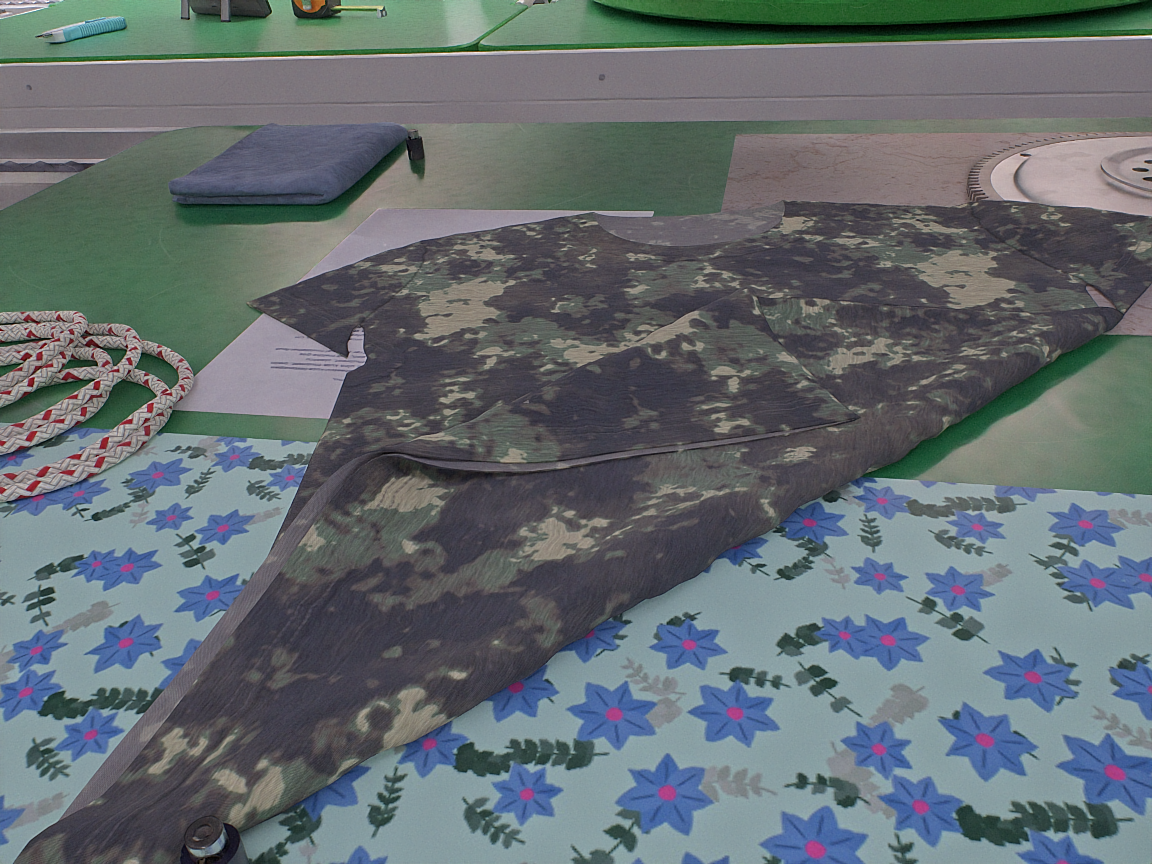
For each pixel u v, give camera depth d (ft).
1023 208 1.972
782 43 3.916
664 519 1.134
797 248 1.939
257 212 2.379
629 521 1.164
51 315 1.837
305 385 1.581
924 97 3.869
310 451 1.393
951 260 1.841
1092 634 0.995
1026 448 1.304
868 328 1.603
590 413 1.384
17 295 2.001
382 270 1.976
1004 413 1.383
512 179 2.488
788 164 2.448
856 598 1.062
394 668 0.968
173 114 4.566
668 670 0.987
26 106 4.700
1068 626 1.007
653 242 2.031
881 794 0.847
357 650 1.015
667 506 1.178
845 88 3.908
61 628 1.098
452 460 1.272
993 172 2.218
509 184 2.453
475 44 4.303
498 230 2.141
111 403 1.570
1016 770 0.860
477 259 1.997
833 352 1.541
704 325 1.573
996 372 1.396
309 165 2.492
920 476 1.263
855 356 1.525
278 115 4.463
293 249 2.139
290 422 1.482
